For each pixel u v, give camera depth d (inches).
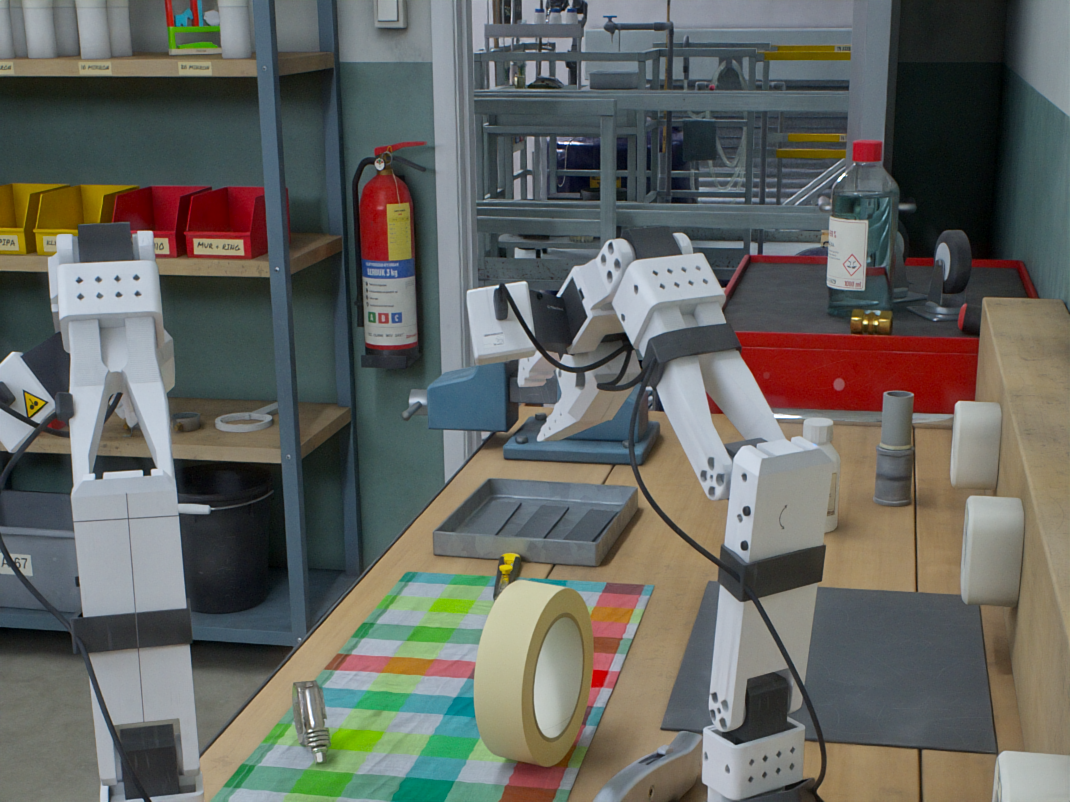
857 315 85.99
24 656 161.30
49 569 155.99
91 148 158.76
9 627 168.67
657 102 198.03
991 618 58.15
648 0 599.58
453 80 149.98
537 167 381.81
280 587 163.28
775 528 35.13
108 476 33.30
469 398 78.91
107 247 35.59
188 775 34.98
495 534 66.49
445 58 149.38
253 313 161.04
